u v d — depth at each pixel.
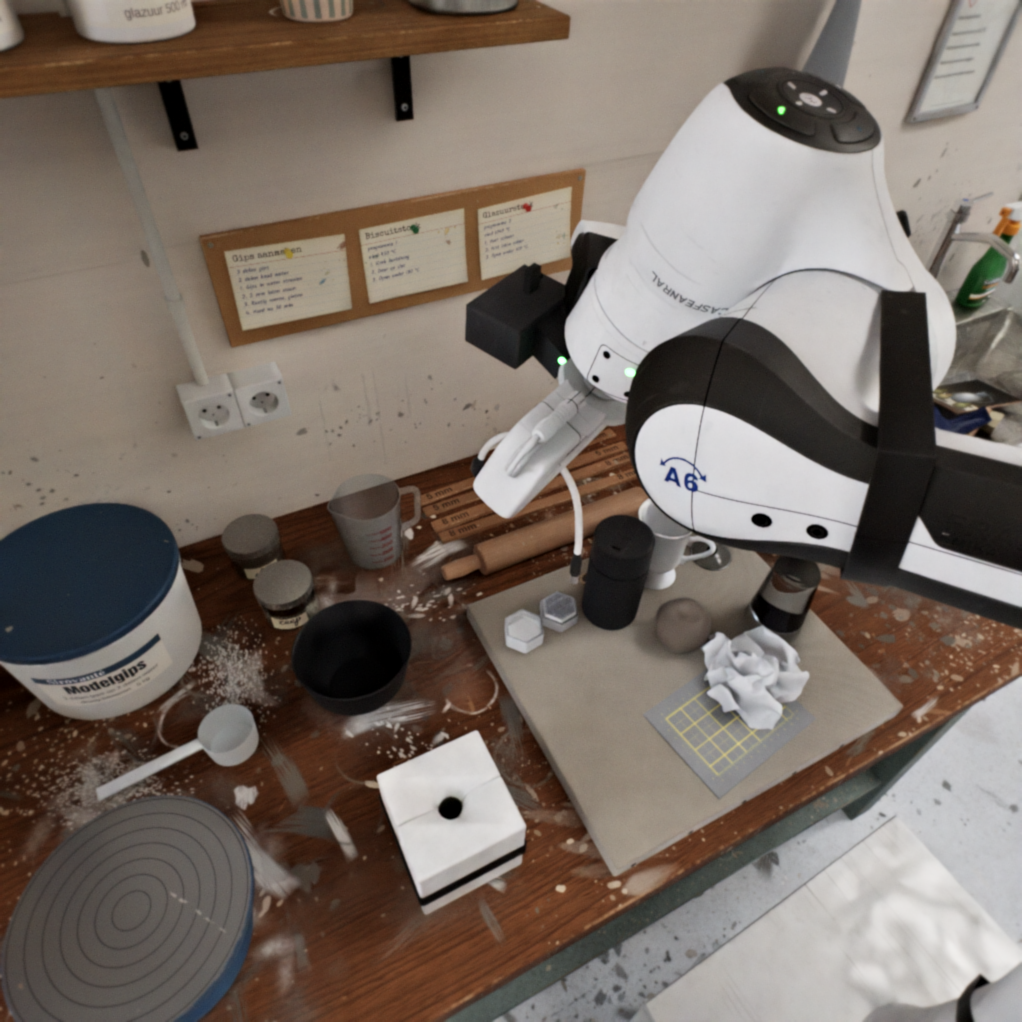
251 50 0.602
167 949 0.655
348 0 0.659
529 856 0.825
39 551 0.900
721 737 0.898
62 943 0.656
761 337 0.281
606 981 1.425
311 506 1.199
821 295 0.308
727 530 0.303
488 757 0.785
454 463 1.283
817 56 0.977
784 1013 0.735
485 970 0.745
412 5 0.706
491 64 0.870
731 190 0.312
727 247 0.330
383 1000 0.725
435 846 0.719
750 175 0.304
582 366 0.431
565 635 1.000
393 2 0.720
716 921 1.505
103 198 0.776
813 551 0.289
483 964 0.749
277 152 0.825
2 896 0.780
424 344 1.097
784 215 0.313
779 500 0.278
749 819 0.861
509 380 1.229
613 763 0.873
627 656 0.979
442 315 1.077
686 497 0.300
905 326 0.292
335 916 0.776
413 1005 0.723
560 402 0.456
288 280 0.918
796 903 0.807
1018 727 1.835
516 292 0.490
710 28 0.971
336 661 0.979
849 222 0.309
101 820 0.732
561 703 0.927
